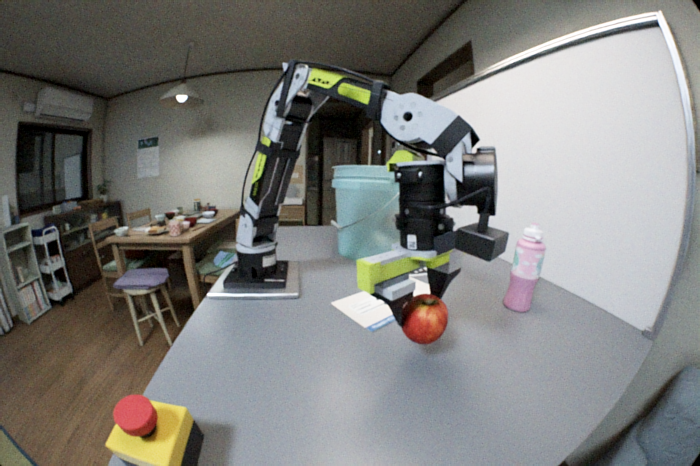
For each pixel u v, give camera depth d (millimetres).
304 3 1188
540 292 475
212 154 2434
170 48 1417
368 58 2109
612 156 314
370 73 2466
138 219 2426
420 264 269
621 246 309
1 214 566
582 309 366
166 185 2410
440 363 294
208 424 177
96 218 1980
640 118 211
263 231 495
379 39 1707
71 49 682
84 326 1081
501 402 206
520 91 569
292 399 234
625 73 206
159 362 1049
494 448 148
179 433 122
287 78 328
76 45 685
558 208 502
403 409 221
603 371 187
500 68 618
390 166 275
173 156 2346
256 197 441
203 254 2686
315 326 387
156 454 92
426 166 239
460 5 1026
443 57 1399
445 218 250
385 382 266
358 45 1841
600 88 294
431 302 286
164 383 213
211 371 257
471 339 340
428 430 189
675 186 155
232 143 2445
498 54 883
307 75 310
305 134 2555
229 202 2599
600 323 300
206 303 426
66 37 519
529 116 559
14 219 727
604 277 353
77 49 737
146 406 116
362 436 188
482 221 202
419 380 265
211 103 2281
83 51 813
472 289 521
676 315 191
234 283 475
